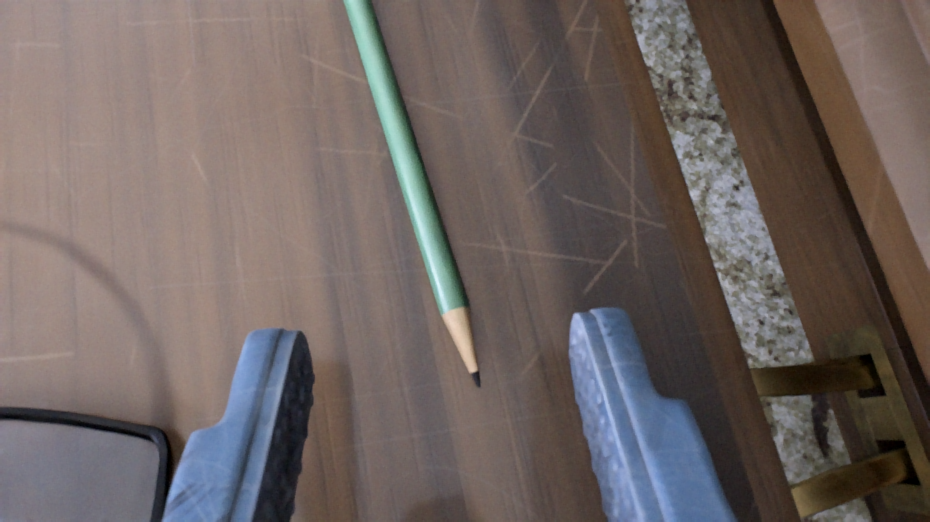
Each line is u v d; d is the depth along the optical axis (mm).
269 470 103
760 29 655
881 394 600
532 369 159
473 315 162
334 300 162
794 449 690
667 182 174
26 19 182
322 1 187
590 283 165
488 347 160
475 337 161
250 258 164
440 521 148
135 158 171
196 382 155
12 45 180
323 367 157
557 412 156
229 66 180
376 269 165
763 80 666
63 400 153
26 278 161
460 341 154
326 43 183
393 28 185
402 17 186
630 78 183
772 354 719
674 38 833
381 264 165
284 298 162
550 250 168
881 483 561
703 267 168
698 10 768
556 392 157
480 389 157
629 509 96
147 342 158
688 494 94
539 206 171
